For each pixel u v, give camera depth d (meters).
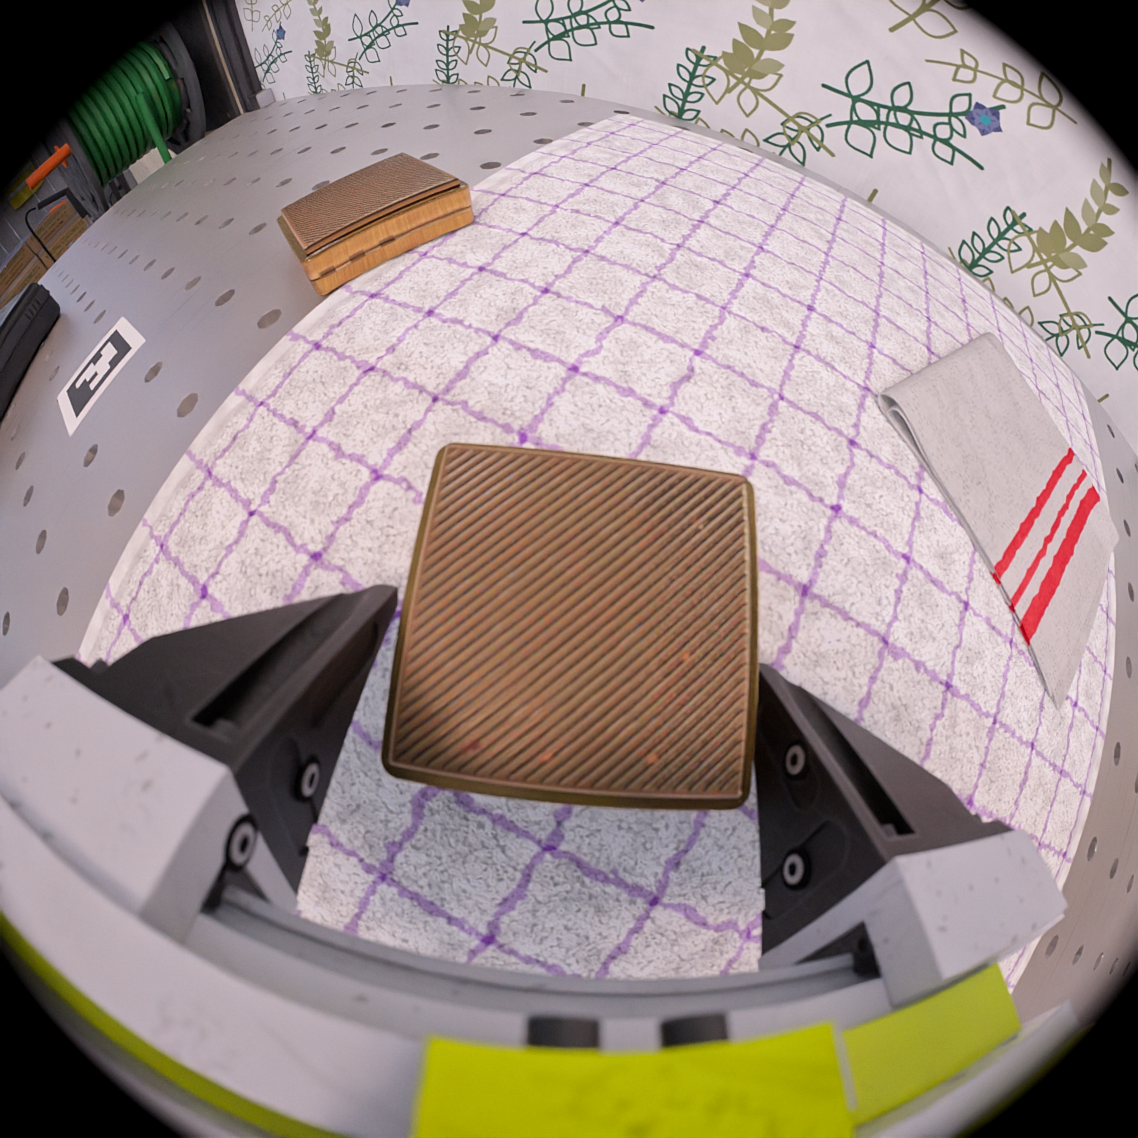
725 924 0.089
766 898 0.069
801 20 0.109
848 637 0.112
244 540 0.114
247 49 0.205
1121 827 0.089
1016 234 0.146
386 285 0.146
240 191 0.195
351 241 0.131
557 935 0.088
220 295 0.154
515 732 0.080
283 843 0.050
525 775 0.078
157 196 0.221
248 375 0.132
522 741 0.080
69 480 0.122
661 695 0.083
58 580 0.109
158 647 0.050
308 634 0.073
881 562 0.119
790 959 0.053
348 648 0.072
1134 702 0.109
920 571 0.119
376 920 0.086
